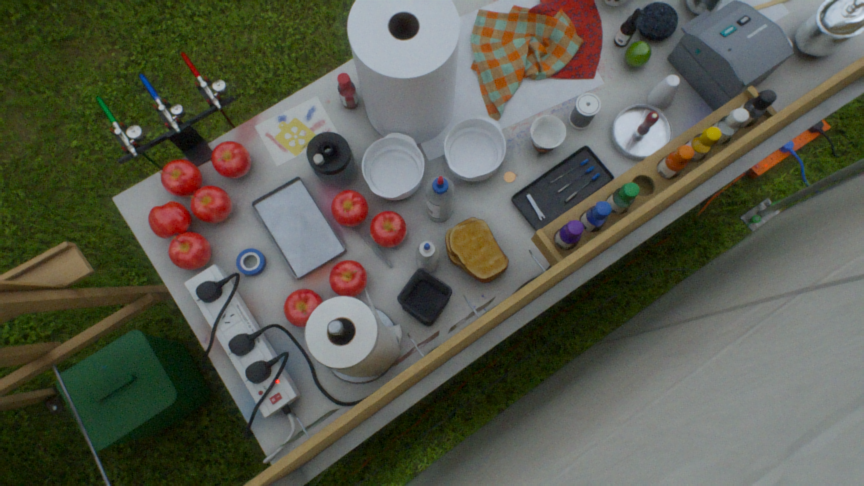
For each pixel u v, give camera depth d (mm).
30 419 1772
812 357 533
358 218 1081
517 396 1785
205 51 2067
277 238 1122
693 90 1206
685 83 1210
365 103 1116
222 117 2005
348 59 2065
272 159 1165
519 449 1000
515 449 1023
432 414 1761
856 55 1222
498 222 1135
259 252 1100
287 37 2088
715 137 942
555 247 968
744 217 1931
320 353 836
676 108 1196
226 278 1041
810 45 1184
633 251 1906
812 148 1996
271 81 2054
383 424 1056
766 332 692
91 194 1941
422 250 1002
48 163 1971
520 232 1130
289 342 1075
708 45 1106
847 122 1998
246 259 1112
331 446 1047
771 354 608
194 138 1145
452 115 1191
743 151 978
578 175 1158
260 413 1044
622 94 1204
